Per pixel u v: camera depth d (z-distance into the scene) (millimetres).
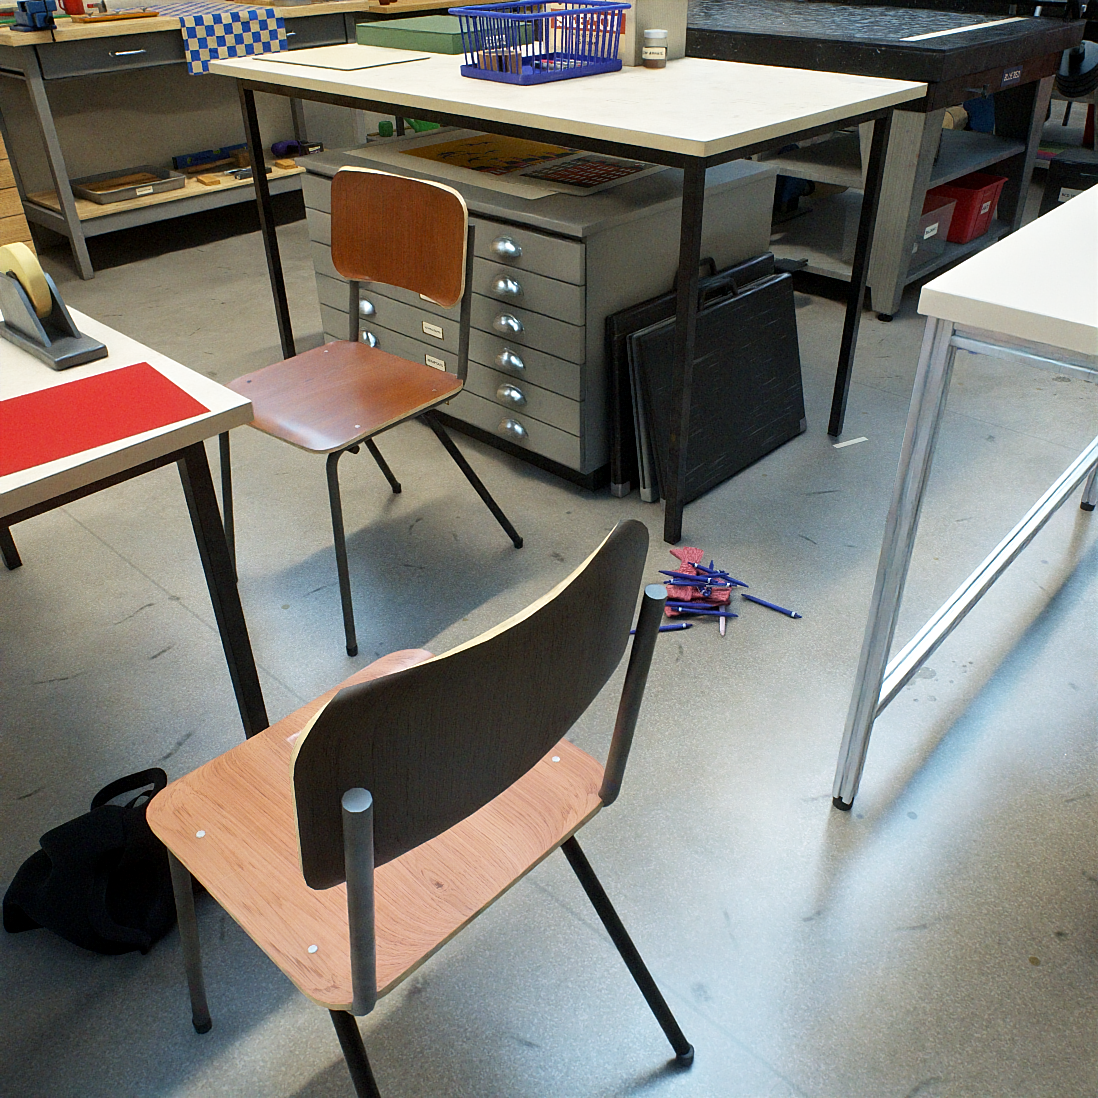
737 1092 1241
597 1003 1345
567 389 2320
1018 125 3902
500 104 2071
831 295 3710
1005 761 1712
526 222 2180
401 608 2100
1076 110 6890
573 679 877
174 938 1435
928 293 1151
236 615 1402
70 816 1629
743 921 1450
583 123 1905
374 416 1858
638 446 2393
